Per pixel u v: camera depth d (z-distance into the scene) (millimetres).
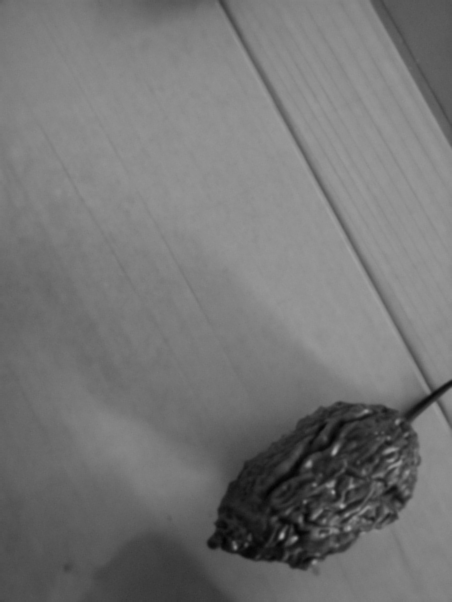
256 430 184
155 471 176
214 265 190
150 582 170
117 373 178
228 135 199
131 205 187
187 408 181
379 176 209
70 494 170
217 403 183
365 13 219
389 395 196
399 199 209
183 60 200
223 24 205
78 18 194
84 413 174
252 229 195
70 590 166
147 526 173
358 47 215
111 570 169
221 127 199
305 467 161
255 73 206
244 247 193
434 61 1182
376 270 202
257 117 202
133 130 192
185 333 184
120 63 194
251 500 156
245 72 204
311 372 191
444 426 198
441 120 1163
